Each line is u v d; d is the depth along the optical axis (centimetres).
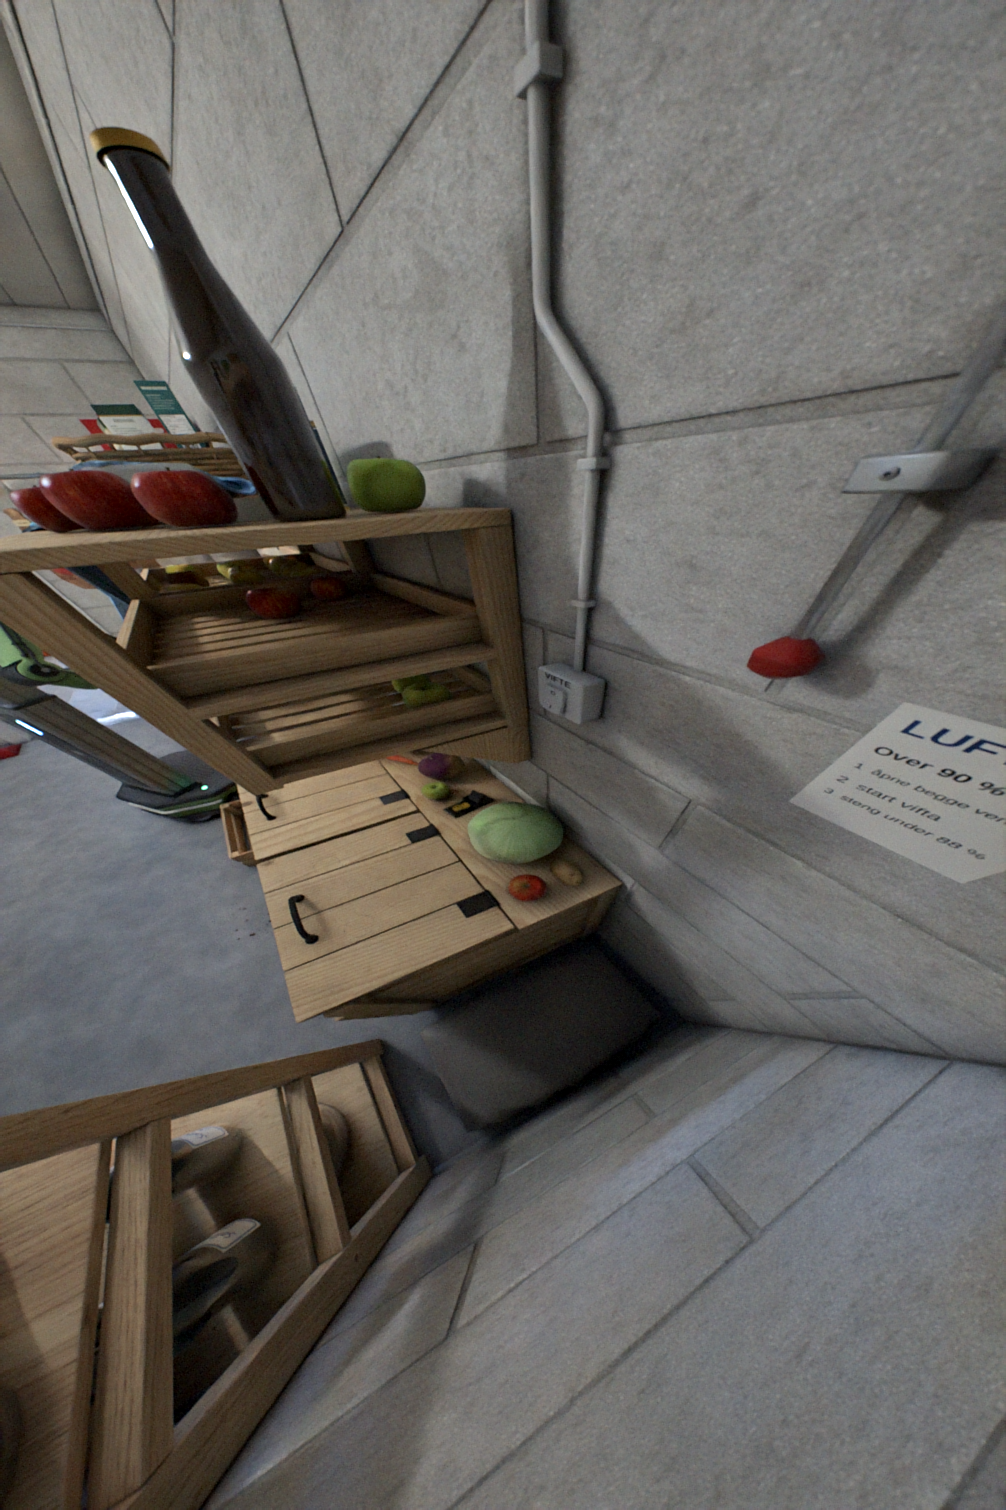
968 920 25.6
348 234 31.7
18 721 125.7
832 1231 24.5
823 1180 29.2
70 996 117.6
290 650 40.6
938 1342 16.9
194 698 40.1
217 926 134.5
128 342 139.5
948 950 28.1
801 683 24.7
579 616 36.0
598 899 79.1
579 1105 78.7
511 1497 19.4
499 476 34.5
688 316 18.3
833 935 36.8
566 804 73.3
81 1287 32.8
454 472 39.2
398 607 63.9
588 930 114.6
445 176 23.0
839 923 35.2
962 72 10.8
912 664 19.7
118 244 79.6
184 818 171.3
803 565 20.8
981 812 21.2
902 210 12.7
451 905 72.4
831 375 16.0
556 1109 84.5
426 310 29.8
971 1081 30.8
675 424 21.7
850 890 32.1
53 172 85.0
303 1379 37.3
